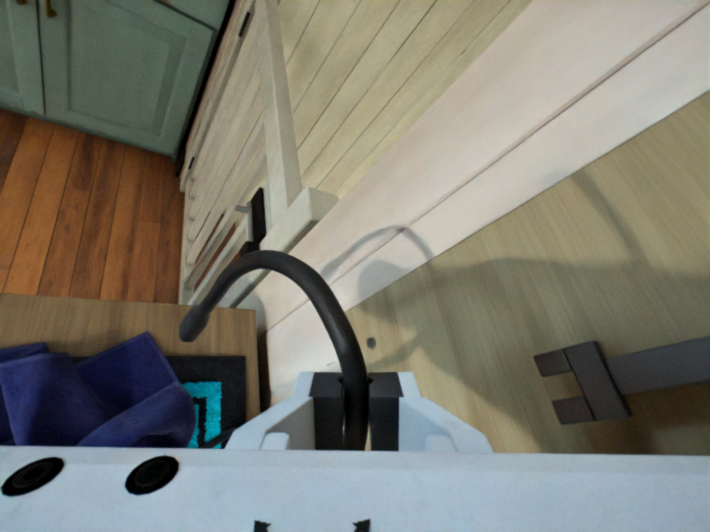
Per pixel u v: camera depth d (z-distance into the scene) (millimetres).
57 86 1172
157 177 1492
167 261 1348
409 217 299
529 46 229
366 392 105
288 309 467
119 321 403
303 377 108
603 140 185
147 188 1442
